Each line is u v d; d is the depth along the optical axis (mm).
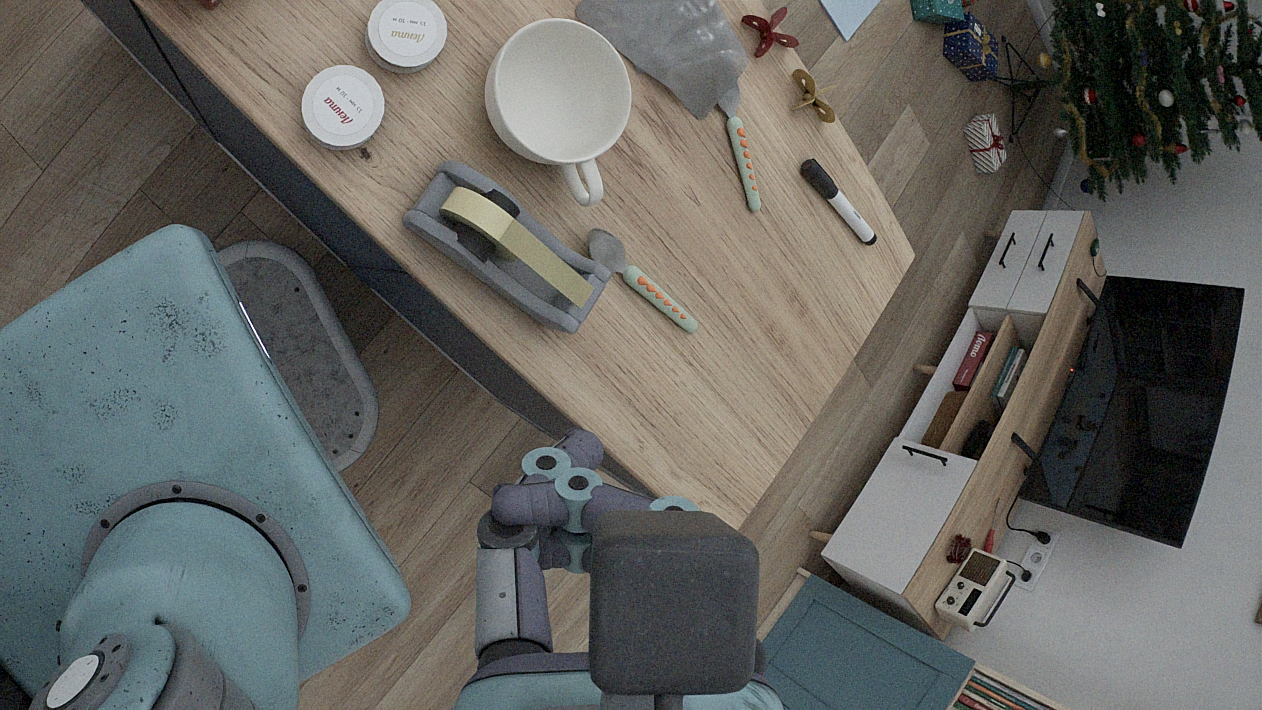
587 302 468
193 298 296
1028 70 2417
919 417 1950
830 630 1714
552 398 525
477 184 427
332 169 417
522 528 165
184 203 1033
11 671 246
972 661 1339
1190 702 1004
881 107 1895
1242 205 1683
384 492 1301
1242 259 1590
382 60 420
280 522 332
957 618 1516
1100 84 1674
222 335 308
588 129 484
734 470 633
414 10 408
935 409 1995
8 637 246
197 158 1032
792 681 1667
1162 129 1721
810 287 652
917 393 2167
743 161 577
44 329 255
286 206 1006
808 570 2002
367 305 1238
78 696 144
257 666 246
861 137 1860
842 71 1790
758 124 592
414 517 1340
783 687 1671
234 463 317
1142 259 1981
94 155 927
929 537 1591
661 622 59
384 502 1303
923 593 1553
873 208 688
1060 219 1947
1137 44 1506
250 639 249
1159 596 1266
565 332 474
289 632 278
